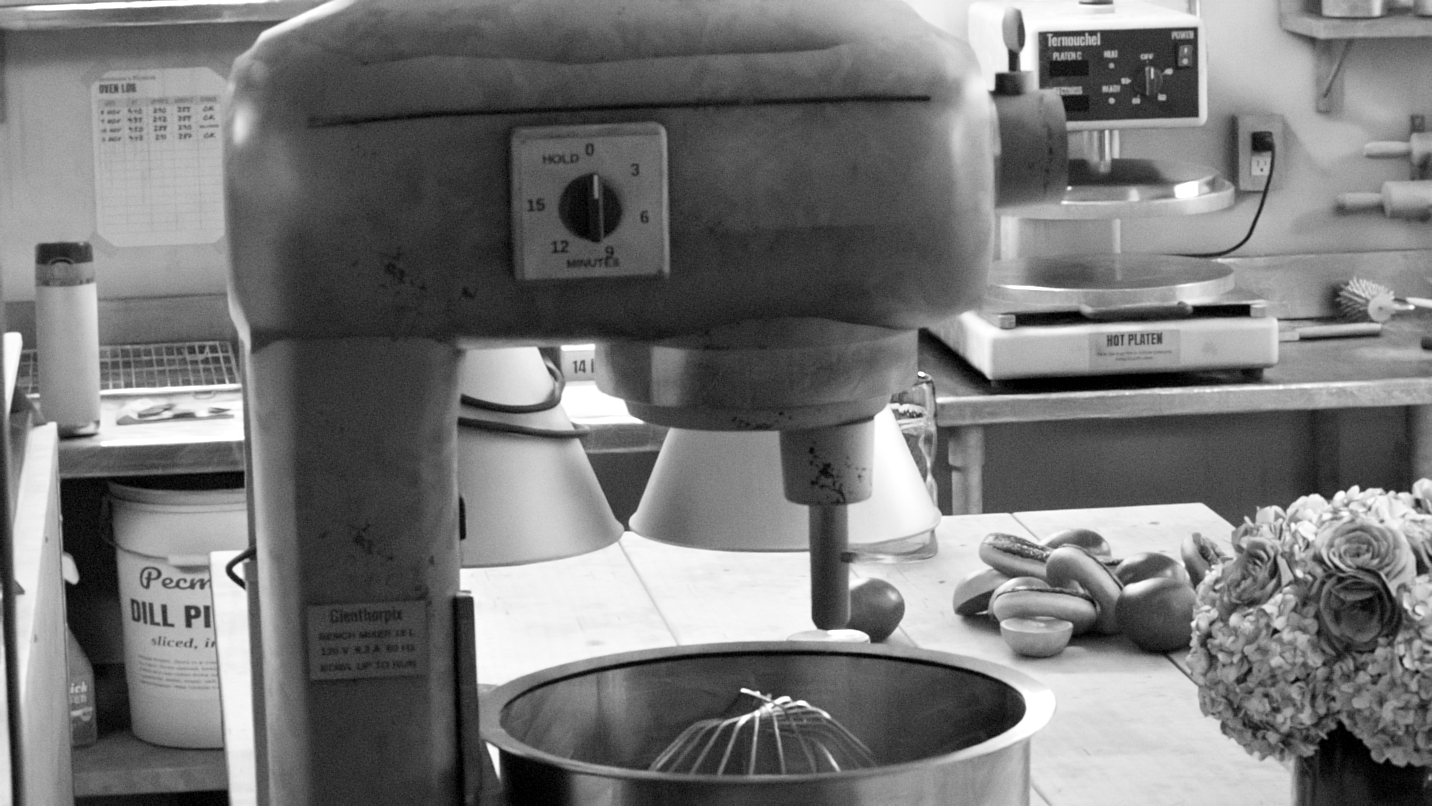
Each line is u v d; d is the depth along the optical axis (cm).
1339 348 609.7
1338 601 327.7
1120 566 426.8
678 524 293.8
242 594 456.1
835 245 245.6
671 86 243.3
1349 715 329.0
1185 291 585.8
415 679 249.9
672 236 244.1
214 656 561.2
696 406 249.7
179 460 543.5
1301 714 329.1
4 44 608.0
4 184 611.1
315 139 240.7
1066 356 580.2
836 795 246.3
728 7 246.5
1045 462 639.4
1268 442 643.8
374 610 248.5
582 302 244.7
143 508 559.0
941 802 249.7
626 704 276.3
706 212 244.1
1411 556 328.8
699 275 244.9
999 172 255.2
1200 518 486.1
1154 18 584.1
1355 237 640.7
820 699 278.5
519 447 290.4
